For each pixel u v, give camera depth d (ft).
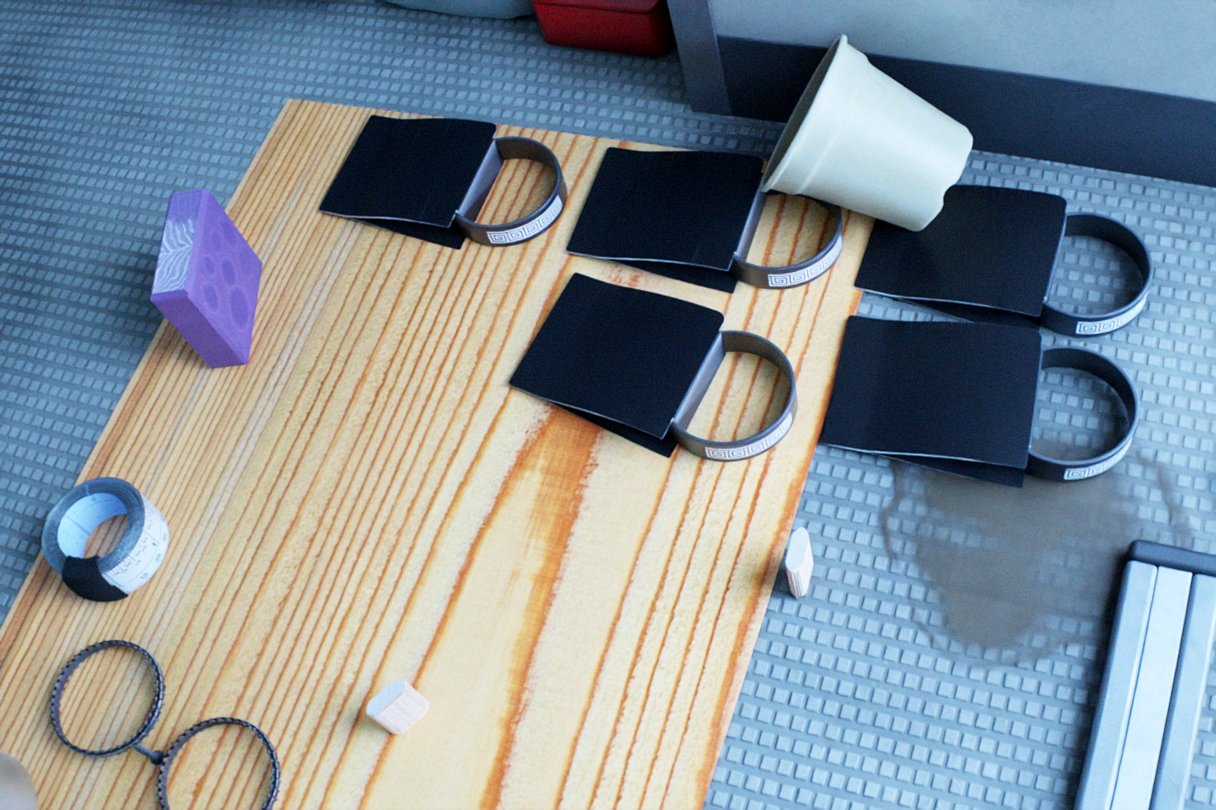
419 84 2.835
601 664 2.119
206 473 2.440
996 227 2.314
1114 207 2.363
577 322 2.428
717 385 2.331
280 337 2.563
